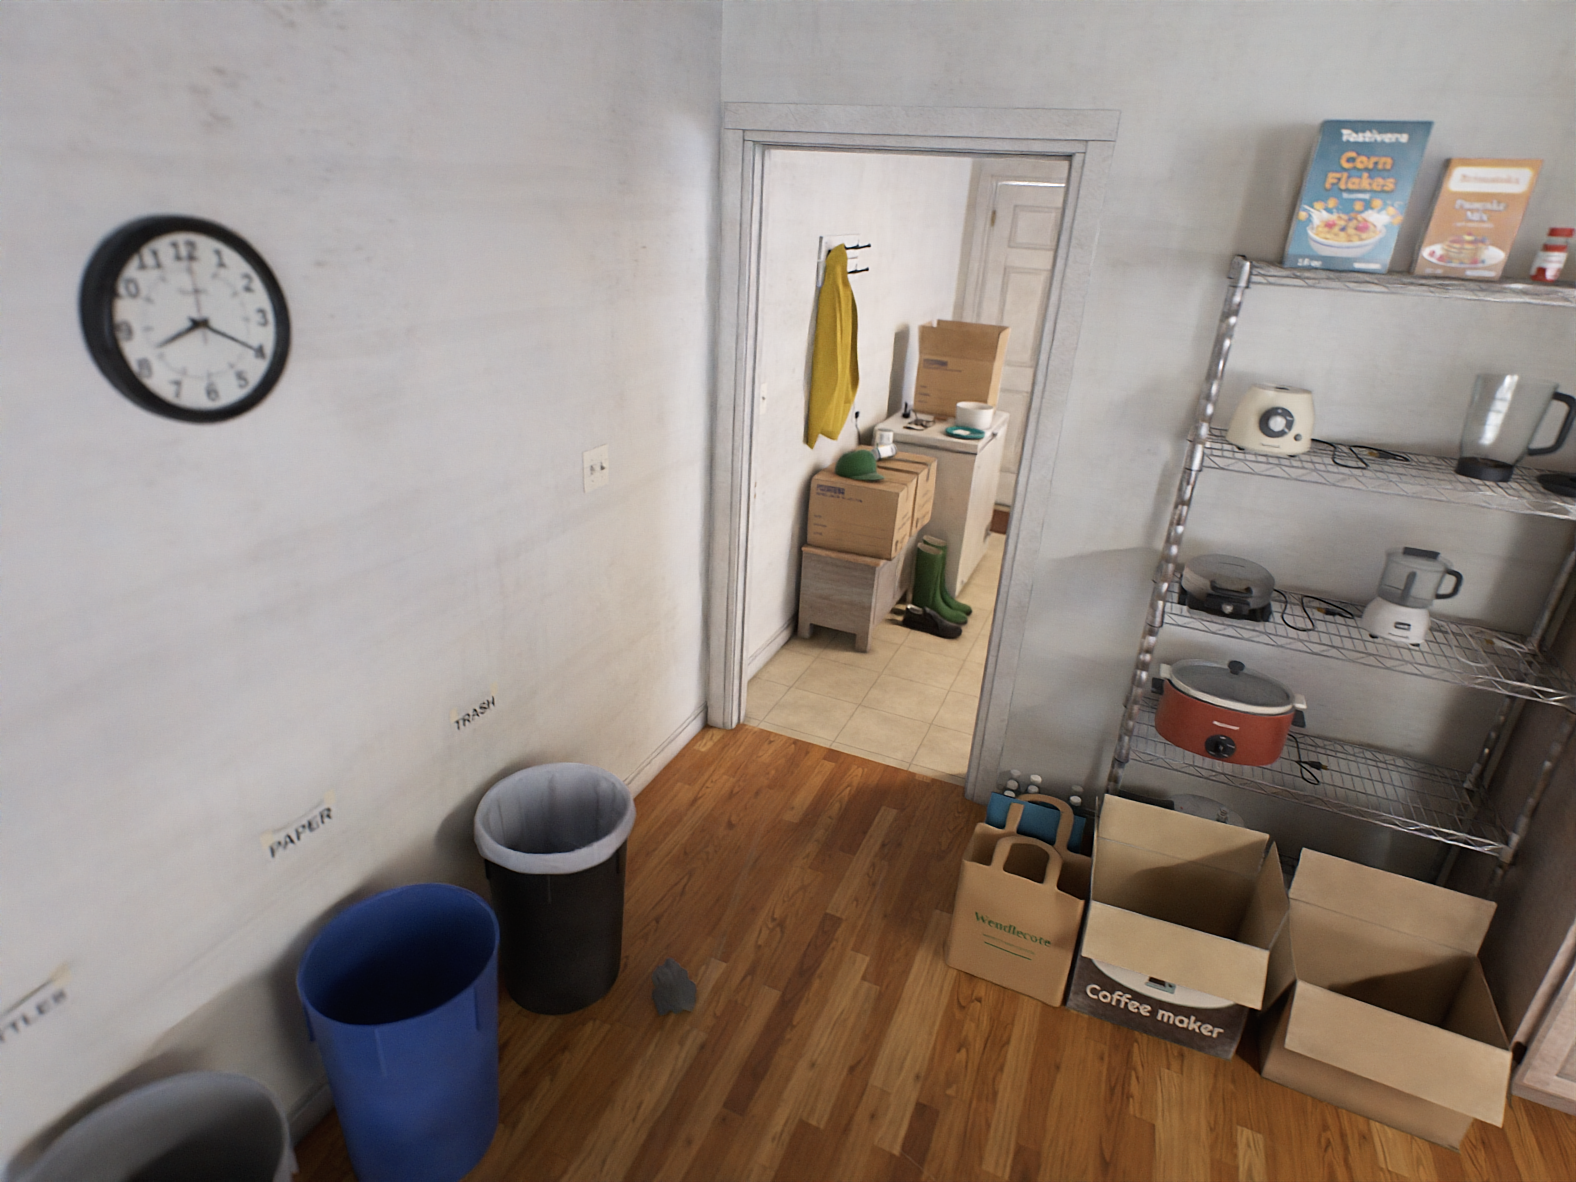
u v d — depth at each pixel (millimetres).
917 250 4908
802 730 3512
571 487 2377
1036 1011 2353
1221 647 2648
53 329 1217
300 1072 1919
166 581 1427
